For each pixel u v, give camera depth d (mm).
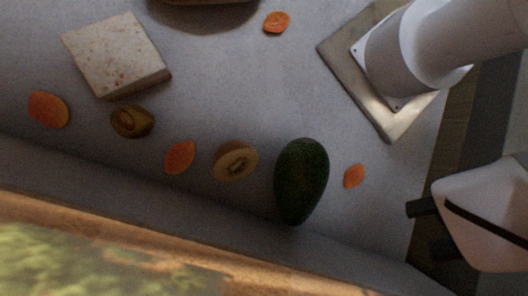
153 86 275
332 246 288
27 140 233
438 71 293
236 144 259
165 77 272
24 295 81
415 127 391
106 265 111
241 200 296
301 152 254
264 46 321
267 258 183
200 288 121
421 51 284
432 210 176
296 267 189
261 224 262
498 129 477
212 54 299
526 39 205
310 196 254
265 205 305
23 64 240
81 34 227
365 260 284
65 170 195
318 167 251
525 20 193
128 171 261
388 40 303
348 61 349
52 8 251
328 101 345
